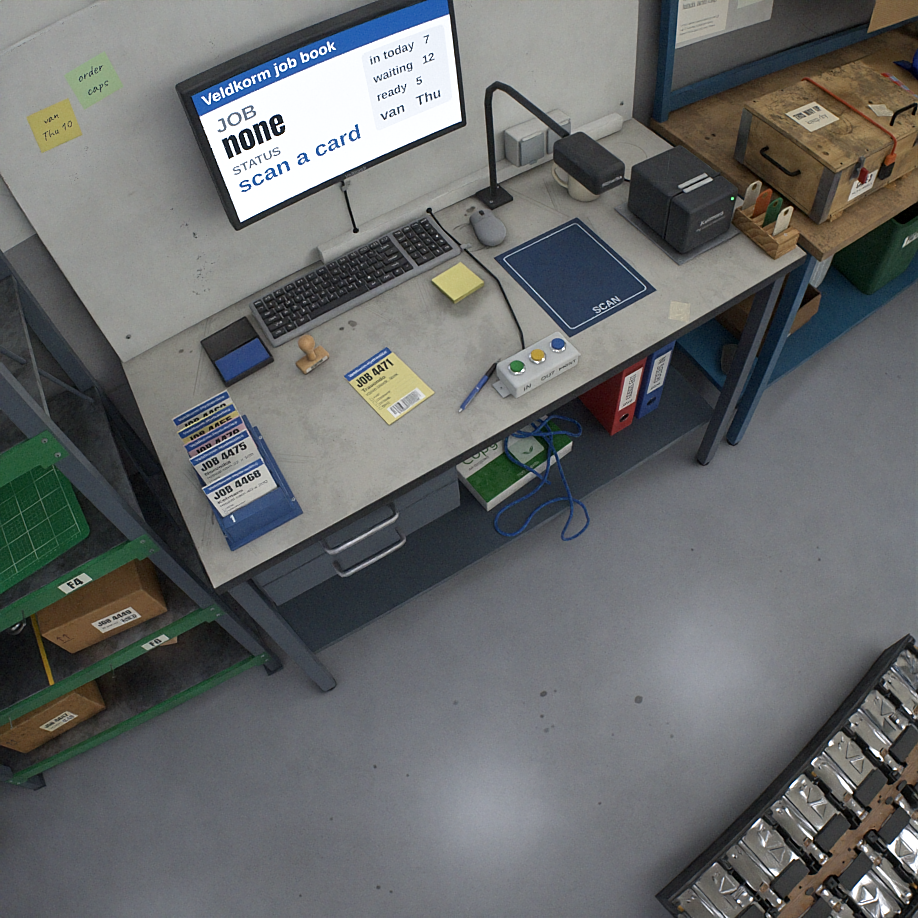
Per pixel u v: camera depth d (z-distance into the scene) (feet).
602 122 5.273
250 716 6.601
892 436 6.677
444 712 6.300
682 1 4.706
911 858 4.300
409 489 4.185
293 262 5.088
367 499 4.122
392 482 4.148
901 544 6.084
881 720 4.953
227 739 6.520
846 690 5.551
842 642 5.784
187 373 4.866
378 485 4.155
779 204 4.335
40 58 3.213
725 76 5.465
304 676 6.715
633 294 4.510
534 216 5.032
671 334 4.308
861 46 5.873
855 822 4.555
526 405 4.240
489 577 6.878
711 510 6.752
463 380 4.414
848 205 4.653
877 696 5.073
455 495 4.756
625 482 7.096
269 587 4.520
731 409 6.179
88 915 5.780
